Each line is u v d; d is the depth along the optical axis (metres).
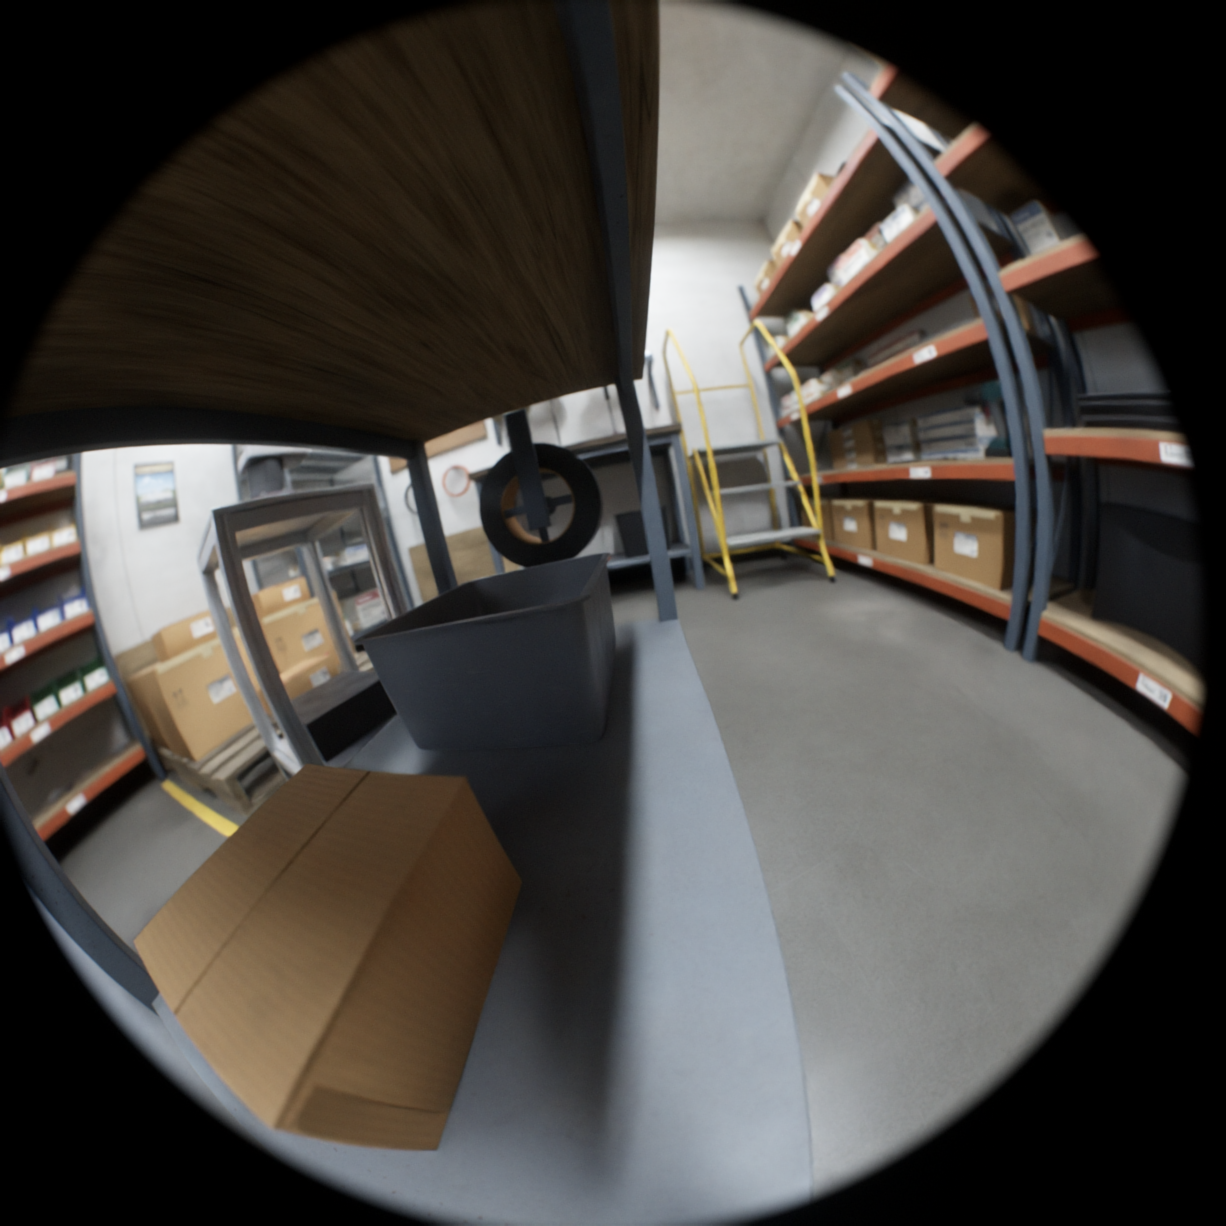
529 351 0.505
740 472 2.164
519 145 0.108
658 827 0.296
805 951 0.251
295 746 0.495
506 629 0.403
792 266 1.100
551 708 0.436
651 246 0.266
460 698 0.448
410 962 0.114
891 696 0.635
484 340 0.430
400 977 0.103
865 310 0.939
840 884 0.317
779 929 0.294
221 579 1.438
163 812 0.528
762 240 1.531
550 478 2.278
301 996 0.061
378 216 0.140
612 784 0.369
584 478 0.863
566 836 0.307
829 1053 0.116
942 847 0.276
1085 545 0.358
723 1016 0.118
